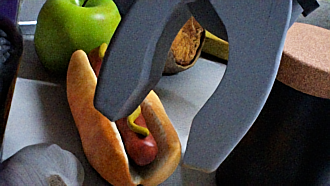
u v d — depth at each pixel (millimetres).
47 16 565
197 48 652
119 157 443
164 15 340
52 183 391
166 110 582
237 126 342
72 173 410
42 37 571
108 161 446
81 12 560
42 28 569
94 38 564
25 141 500
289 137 444
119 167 446
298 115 436
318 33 472
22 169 381
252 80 335
